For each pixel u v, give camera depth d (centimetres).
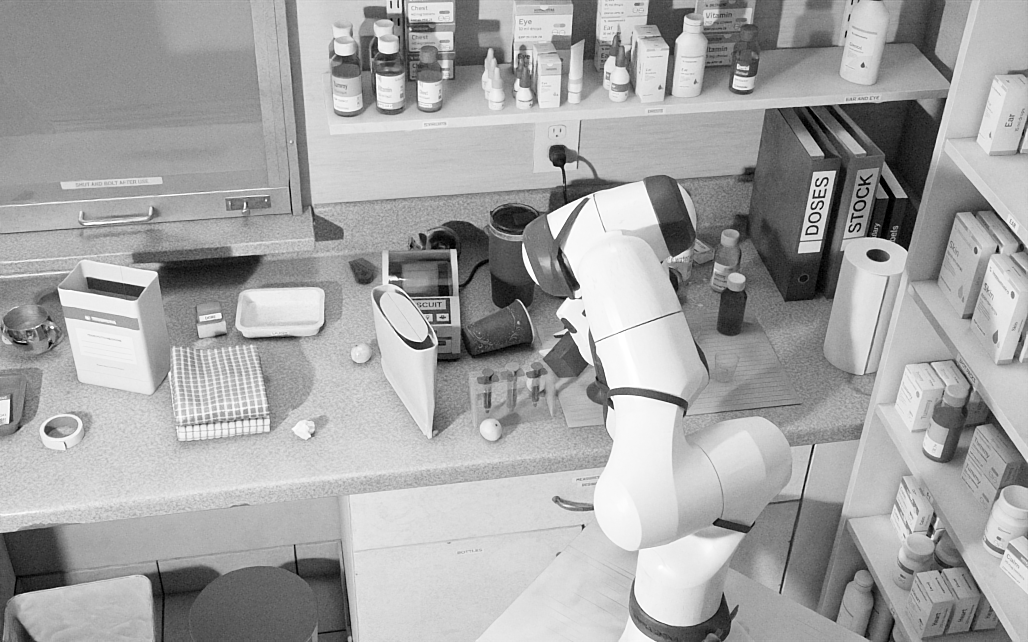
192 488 200.9
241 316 230.7
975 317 187.2
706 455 151.9
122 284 214.8
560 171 252.7
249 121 379.9
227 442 209.2
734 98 228.1
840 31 245.5
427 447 210.2
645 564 161.8
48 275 241.7
